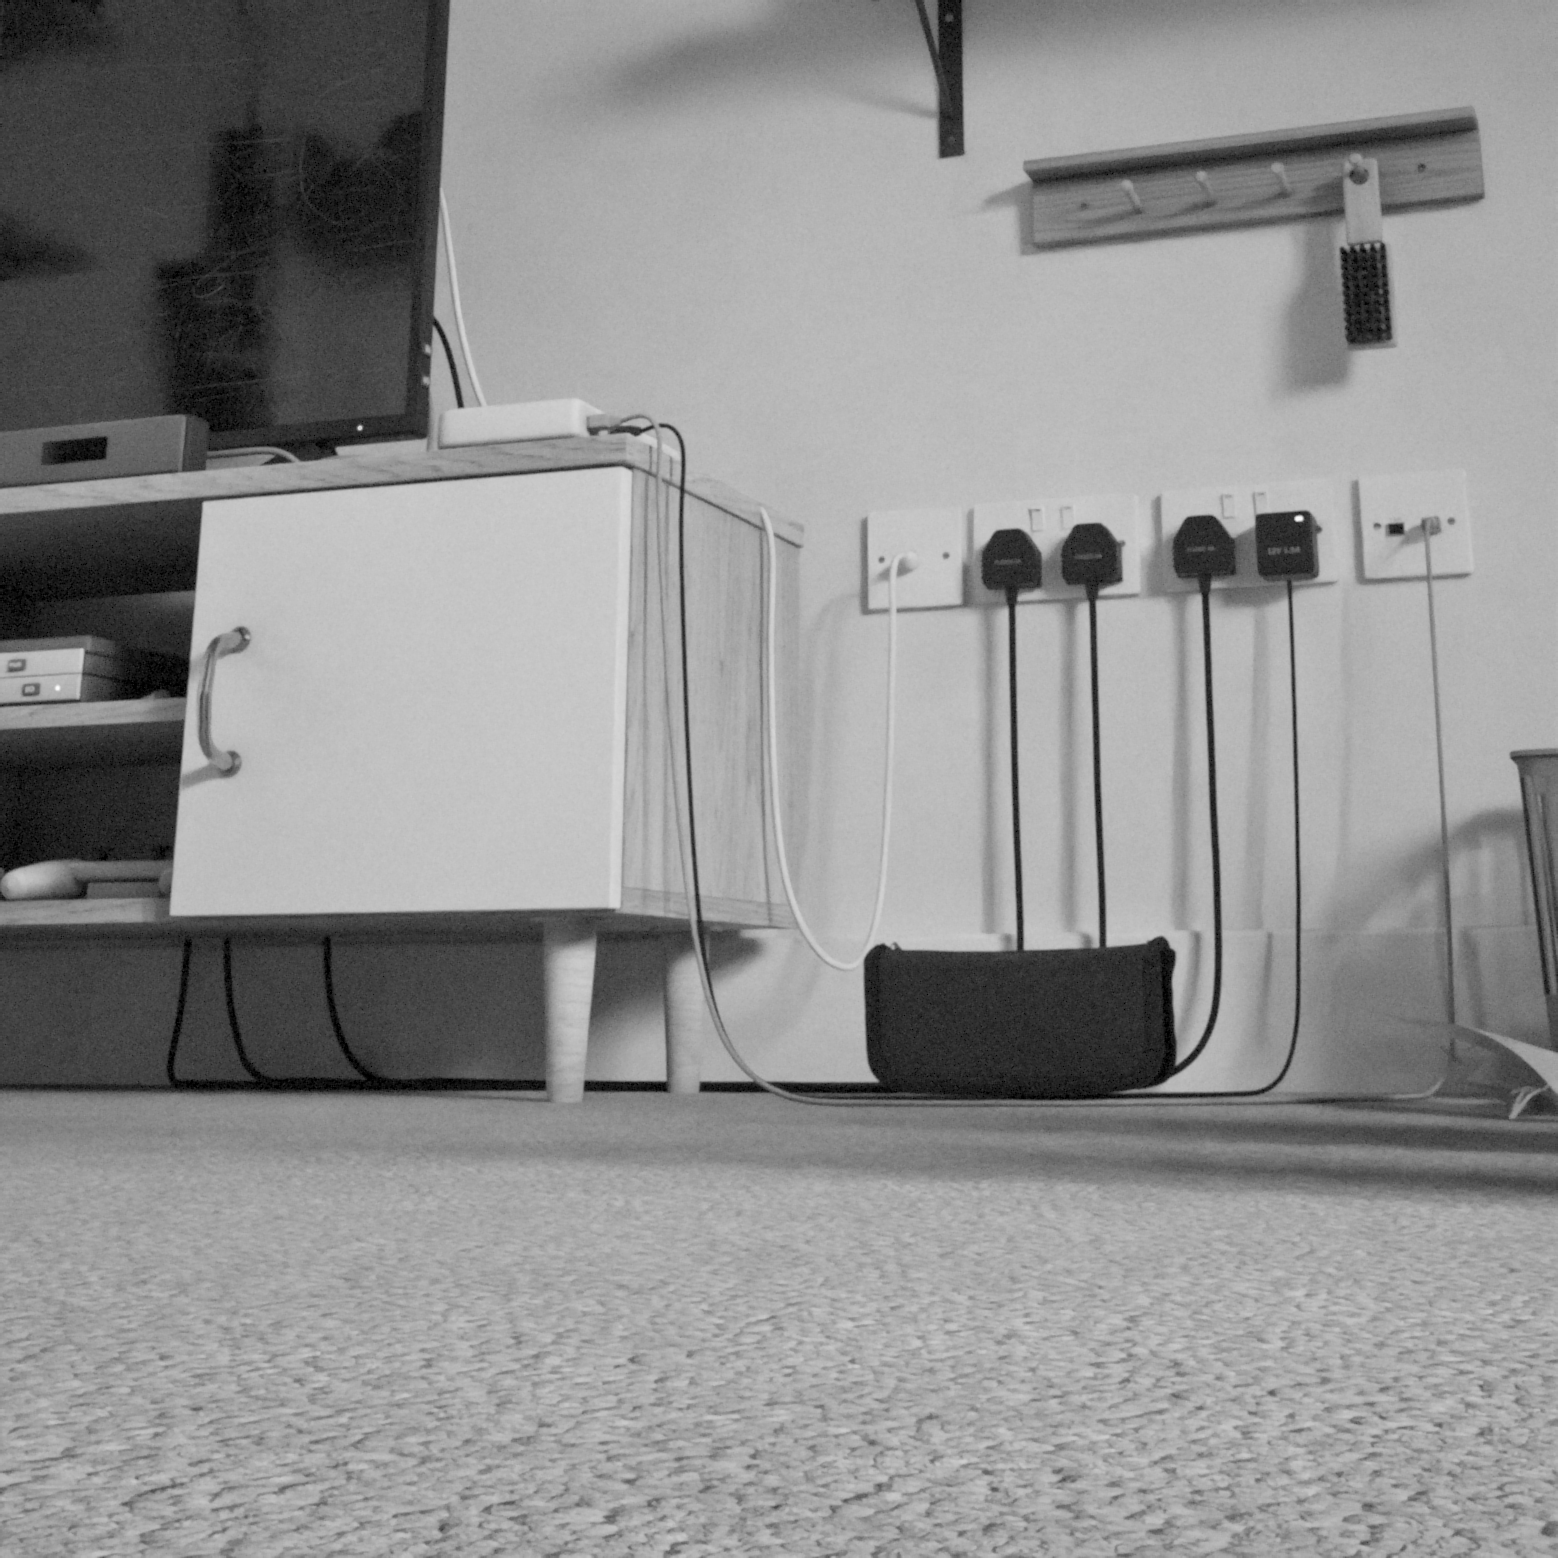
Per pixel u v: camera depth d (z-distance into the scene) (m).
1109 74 2.208
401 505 1.848
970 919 2.027
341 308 2.104
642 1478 0.318
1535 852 1.695
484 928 1.992
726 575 1.958
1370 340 1.998
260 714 1.837
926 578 2.118
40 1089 2.087
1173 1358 0.427
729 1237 0.665
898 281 2.220
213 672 1.816
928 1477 0.318
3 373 2.210
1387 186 2.070
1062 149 2.203
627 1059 2.077
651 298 2.303
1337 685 1.980
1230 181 2.120
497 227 2.386
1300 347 2.073
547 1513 0.296
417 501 1.844
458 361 2.356
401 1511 0.297
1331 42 2.144
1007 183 2.211
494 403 2.328
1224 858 1.970
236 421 2.108
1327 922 1.929
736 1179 0.901
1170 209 2.132
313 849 1.788
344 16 2.196
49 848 2.354
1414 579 1.983
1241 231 2.121
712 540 1.938
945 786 2.067
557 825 1.727
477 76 2.446
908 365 2.192
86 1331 0.470
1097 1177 0.905
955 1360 0.426
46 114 2.282
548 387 2.313
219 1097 1.858
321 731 1.815
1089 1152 1.070
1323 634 1.996
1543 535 1.959
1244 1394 0.387
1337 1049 1.884
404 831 1.767
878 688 2.113
